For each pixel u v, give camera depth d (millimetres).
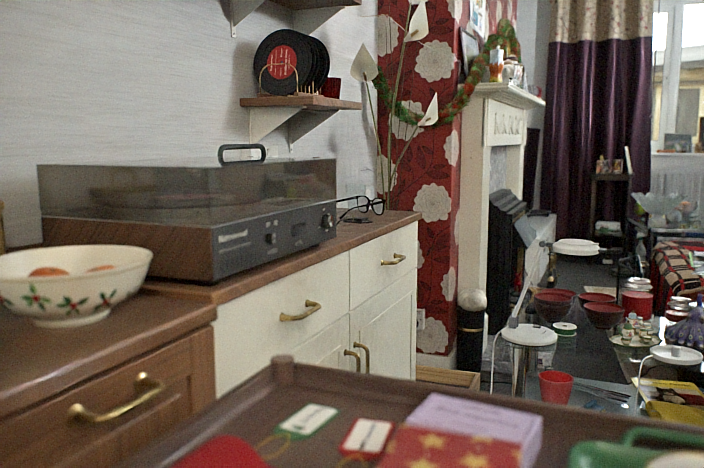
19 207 1017
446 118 2387
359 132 2369
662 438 566
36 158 1042
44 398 553
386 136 2534
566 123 5237
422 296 2572
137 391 667
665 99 5082
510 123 3099
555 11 5035
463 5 2473
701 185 4852
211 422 635
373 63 1942
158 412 704
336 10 1782
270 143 1754
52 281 635
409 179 2521
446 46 2385
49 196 1070
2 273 739
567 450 593
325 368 748
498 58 2416
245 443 555
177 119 1373
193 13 1404
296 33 1565
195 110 1431
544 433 627
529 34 5288
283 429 635
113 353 628
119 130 1214
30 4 1014
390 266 1579
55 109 1072
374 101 2498
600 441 566
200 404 775
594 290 4023
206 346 780
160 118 1322
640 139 4897
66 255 807
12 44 988
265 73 1601
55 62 1066
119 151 1217
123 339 651
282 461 574
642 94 4866
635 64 4880
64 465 583
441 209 2486
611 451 559
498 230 2902
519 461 460
